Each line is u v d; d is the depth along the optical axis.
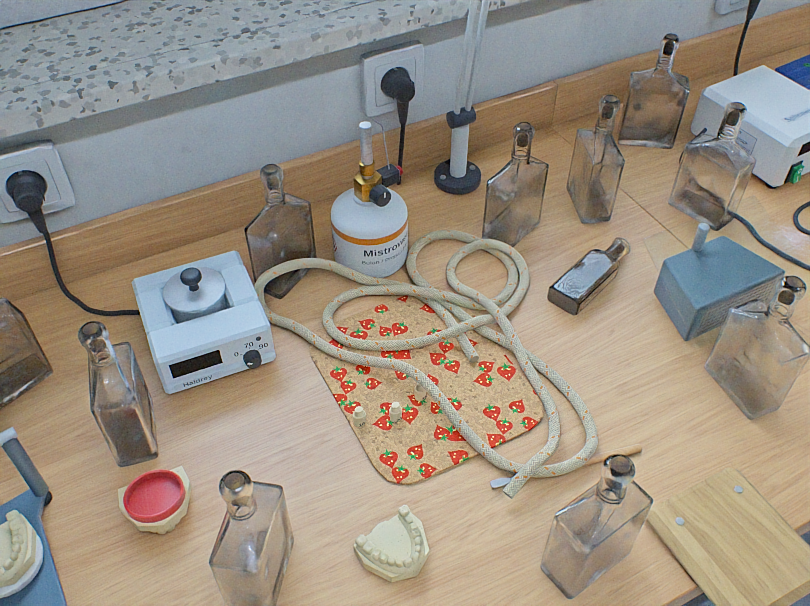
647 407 0.820
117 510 0.742
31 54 0.827
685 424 0.805
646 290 0.934
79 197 0.896
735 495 0.730
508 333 0.858
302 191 1.022
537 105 1.120
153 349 0.794
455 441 0.788
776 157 1.023
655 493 0.752
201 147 0.927
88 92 0.780
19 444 0.685
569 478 0.763
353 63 0.949
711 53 1.223
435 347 0.872
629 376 0.847
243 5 0.899
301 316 0.909
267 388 0.839
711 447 0.786
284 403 0.825
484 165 1.101
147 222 0.942
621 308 0.915
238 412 0.818
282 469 0.772
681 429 0.801
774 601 0.662
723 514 0.717
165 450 0.787
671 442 0.790
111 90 0.789
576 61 1.121
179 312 0.829
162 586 0.692
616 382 0.842
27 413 0.818
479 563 0.705
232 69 0.836
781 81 1.092
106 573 0.701
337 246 0.932
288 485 0.760
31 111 0.765
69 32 0.859
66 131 0.837
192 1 0.906
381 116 1.022
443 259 0.972
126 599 0.684
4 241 0.888
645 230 1.007
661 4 1.125
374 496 0.751
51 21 0.876
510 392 0.829
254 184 0.979
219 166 0.956
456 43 1.001
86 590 0.690
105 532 0.727
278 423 0.808
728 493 0.731
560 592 0.687
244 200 0.988
